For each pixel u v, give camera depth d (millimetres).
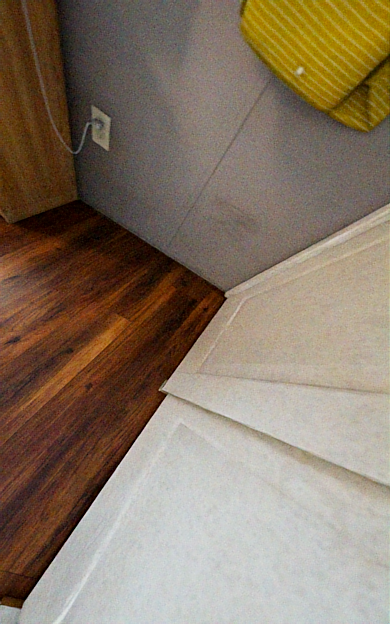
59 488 577
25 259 779
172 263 1088
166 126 574
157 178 726
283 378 372
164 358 860
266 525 246
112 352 781
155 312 928
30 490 552
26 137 612
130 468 575
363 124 382
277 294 670
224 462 365
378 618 153
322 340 365
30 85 525
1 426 576
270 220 687
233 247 857
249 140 524
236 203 684
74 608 362
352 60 309
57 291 783
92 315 804
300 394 310
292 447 291
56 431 622
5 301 698
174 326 942
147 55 467
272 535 234
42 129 628
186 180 687
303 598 184
